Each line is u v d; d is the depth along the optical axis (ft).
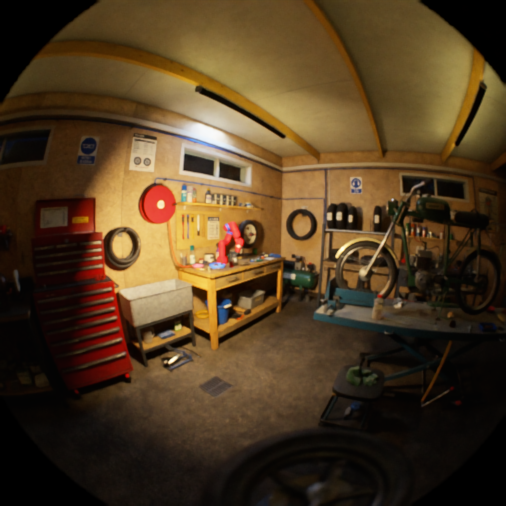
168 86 4.909
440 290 4.313
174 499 1.262
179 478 1.905
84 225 4.760
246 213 11.169
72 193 4.343
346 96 5.429
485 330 2.461
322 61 3.814
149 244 6.910
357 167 10.868
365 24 1.899
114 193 5.579
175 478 1.874
